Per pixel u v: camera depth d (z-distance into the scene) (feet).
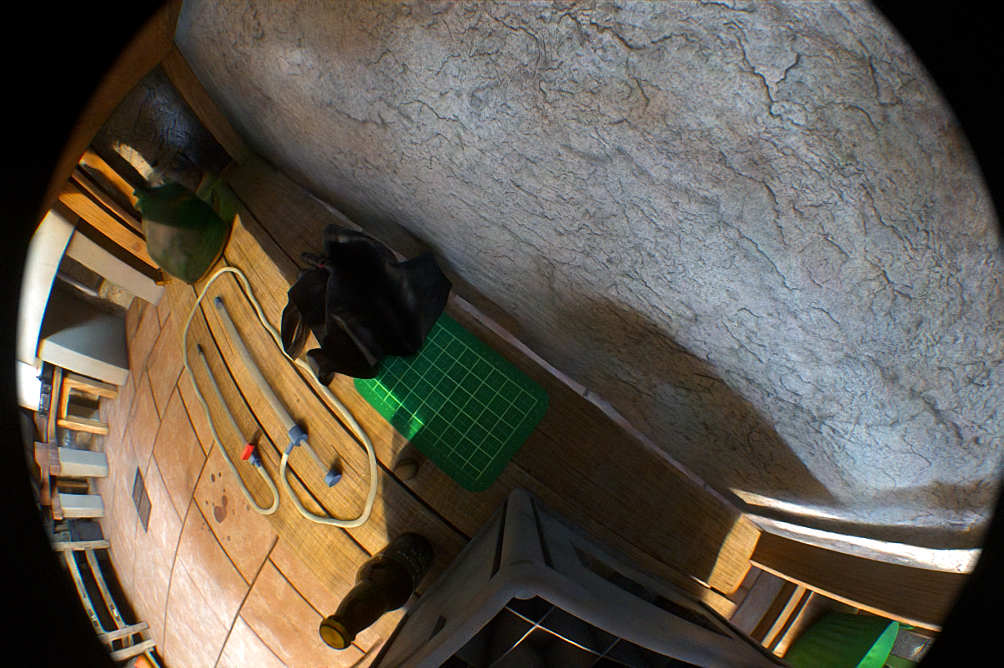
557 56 0.308
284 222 1.664
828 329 0.359
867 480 0.427
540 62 0.334
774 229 0.330
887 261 0.185
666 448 1.637
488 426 1.330
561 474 1.288
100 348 1.269
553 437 1.329
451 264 1.531
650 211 0.502
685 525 1.213
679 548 1.182
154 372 1.821
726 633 0.648
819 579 0.627
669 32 0.187
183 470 1.588
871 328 0.267
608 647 0.735
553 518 1.147
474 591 0.580
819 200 0.232
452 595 0.724
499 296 1.459
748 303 0.493
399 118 0.667
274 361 1.403
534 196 0.671
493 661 0.724
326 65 0.559
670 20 0.171
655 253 0.583
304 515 1.172
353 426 1.296
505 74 0.392
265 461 1.259
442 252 1.477
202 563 1.359
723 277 0.497
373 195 1.398
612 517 1.235
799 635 0.813
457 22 0.318
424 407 1.348
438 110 0.569
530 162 0.571
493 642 0.857
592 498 1.259
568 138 0.454
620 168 0.451
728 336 0.604
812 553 0.766
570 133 0.439
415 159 0.820
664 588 1.002
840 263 0.264
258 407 1.334
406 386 1.371
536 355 1.899
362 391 1.362
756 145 0.247
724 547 1.168
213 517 1.513
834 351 0.377
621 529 1.219
